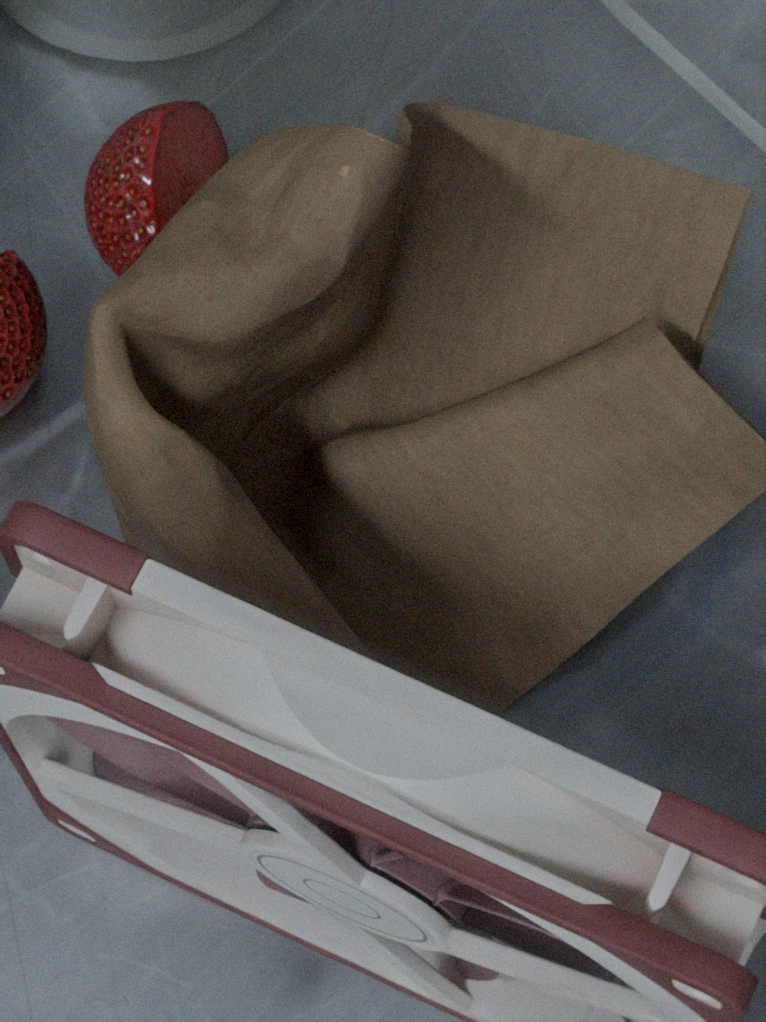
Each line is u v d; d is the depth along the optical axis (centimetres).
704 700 53.7
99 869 52.5
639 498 52.0
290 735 39.2
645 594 54.5
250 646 39.7
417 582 53.6
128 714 39.2
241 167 50.7
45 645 39.6
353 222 48.5
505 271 55.0
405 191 54.9
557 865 39.3
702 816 38.6
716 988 37.7
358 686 39.4
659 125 58.4
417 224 55.5
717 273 53.5
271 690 39.4
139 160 52.9
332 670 39.5
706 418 51.1
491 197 55.2
